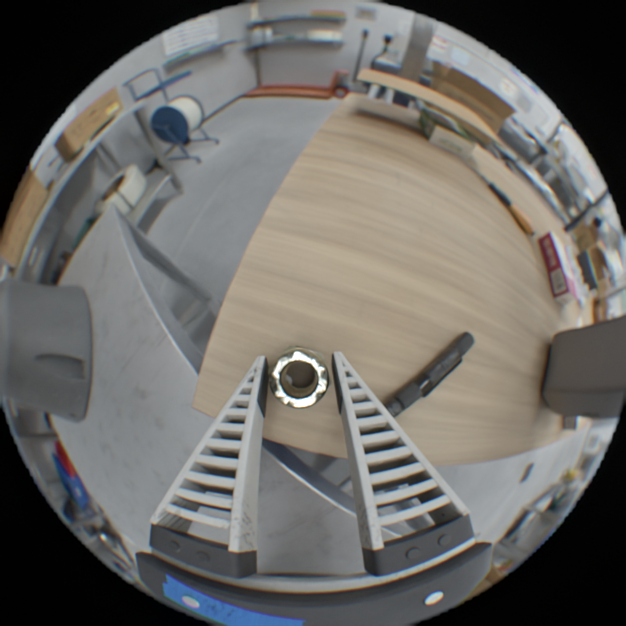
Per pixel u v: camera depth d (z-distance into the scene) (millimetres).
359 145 222
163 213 1014
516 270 193
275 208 189
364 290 174
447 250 188
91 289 192
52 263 494
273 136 1201
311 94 1380
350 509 158
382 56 800
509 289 185
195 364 194
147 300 192
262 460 165
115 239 210
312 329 165
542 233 230
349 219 189
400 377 159
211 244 966
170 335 187
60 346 115
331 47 810
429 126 226
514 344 170
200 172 1097
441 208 202
